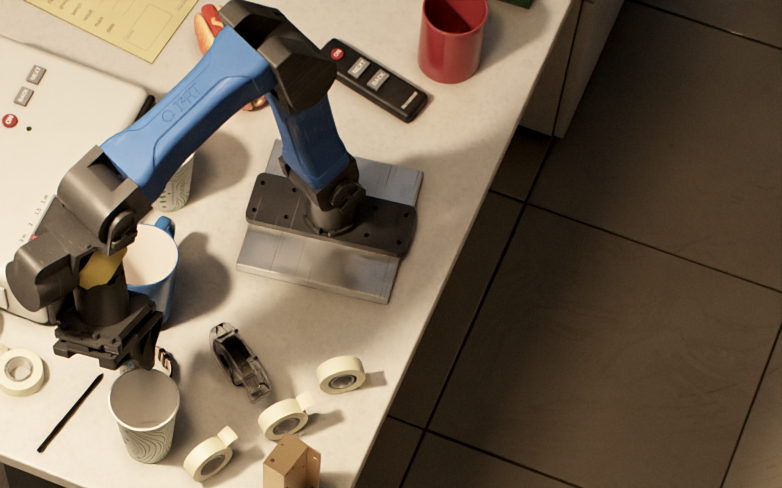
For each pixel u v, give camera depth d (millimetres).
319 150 2298
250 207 2499
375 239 2482
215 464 2360
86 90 2480
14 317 2458
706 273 3373
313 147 2282
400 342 2450
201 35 2595
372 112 2592
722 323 3333
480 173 2554
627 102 3517
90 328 2174
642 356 3306
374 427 2401
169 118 2060
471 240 3396
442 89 2608
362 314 2466
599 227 3410
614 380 3286
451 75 2594
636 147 3478
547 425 3250
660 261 3382
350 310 2468
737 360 3305
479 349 3308
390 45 2636
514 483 3206
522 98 2603
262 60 2056
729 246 3396
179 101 2062
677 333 3325
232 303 2470
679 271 3375
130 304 2202
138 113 2478
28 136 2451
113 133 2455
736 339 3321
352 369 2374
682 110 3511
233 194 2537
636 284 3363
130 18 2646
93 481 2366
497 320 3331
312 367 2434
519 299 3349
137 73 2612
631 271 3374
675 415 3261
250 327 2456
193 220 2520
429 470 3214
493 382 3282
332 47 2612
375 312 2468
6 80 2485
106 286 2144
